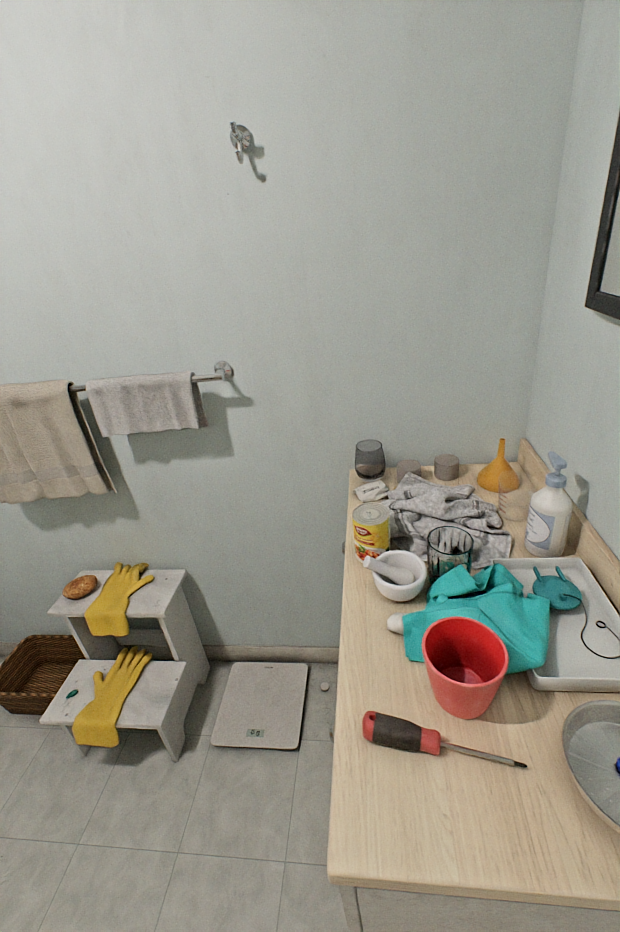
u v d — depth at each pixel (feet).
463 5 2.436
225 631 5.280
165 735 4.268
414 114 2.692
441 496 3.000
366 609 2.479
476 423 3.642
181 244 3.194
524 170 2.773
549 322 3.045
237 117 2.789
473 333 3.292
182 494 4.323
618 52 2.092
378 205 2.948
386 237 3.037
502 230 2.946
